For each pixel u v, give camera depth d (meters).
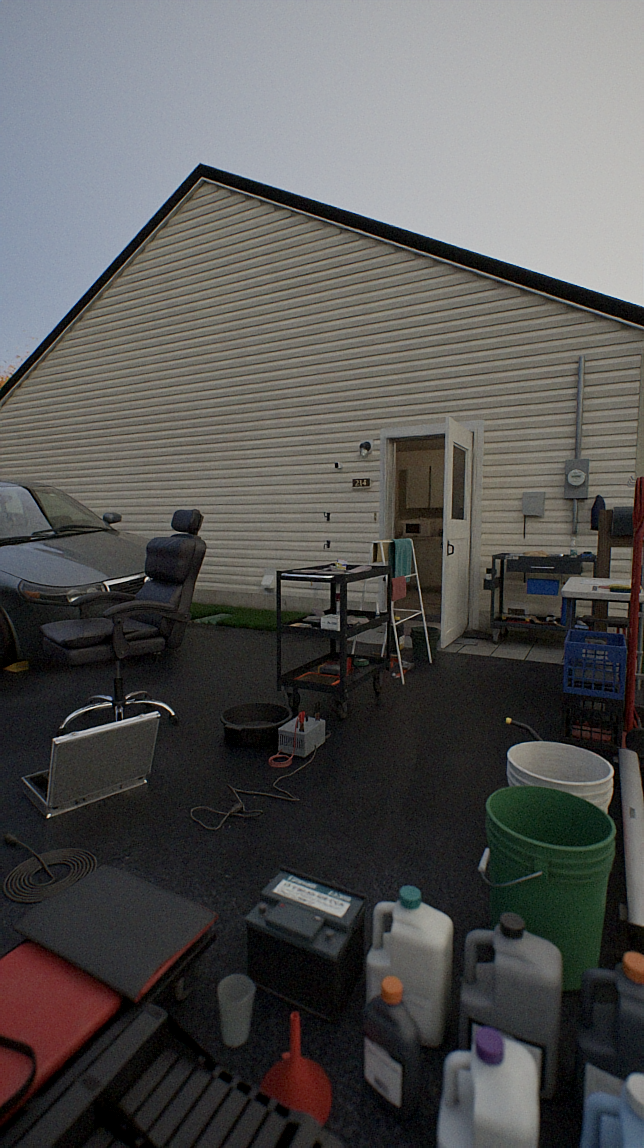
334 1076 1.073
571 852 1.226
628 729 2.592
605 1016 1.035
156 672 4.001
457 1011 1.217
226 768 2.428
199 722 2.992
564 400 5.044
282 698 3.411
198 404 7.036
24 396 8.665
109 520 5.661
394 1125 0.986
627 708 2.853
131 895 1.390
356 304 5.920
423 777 2.348
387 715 3.113
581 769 1.768
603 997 1.255
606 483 4.926
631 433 4.816
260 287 6.480
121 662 4.288
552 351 5.052
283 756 2.543
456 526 4.985
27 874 1.677
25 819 2.003
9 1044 1.013
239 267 6.587
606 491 4.931
